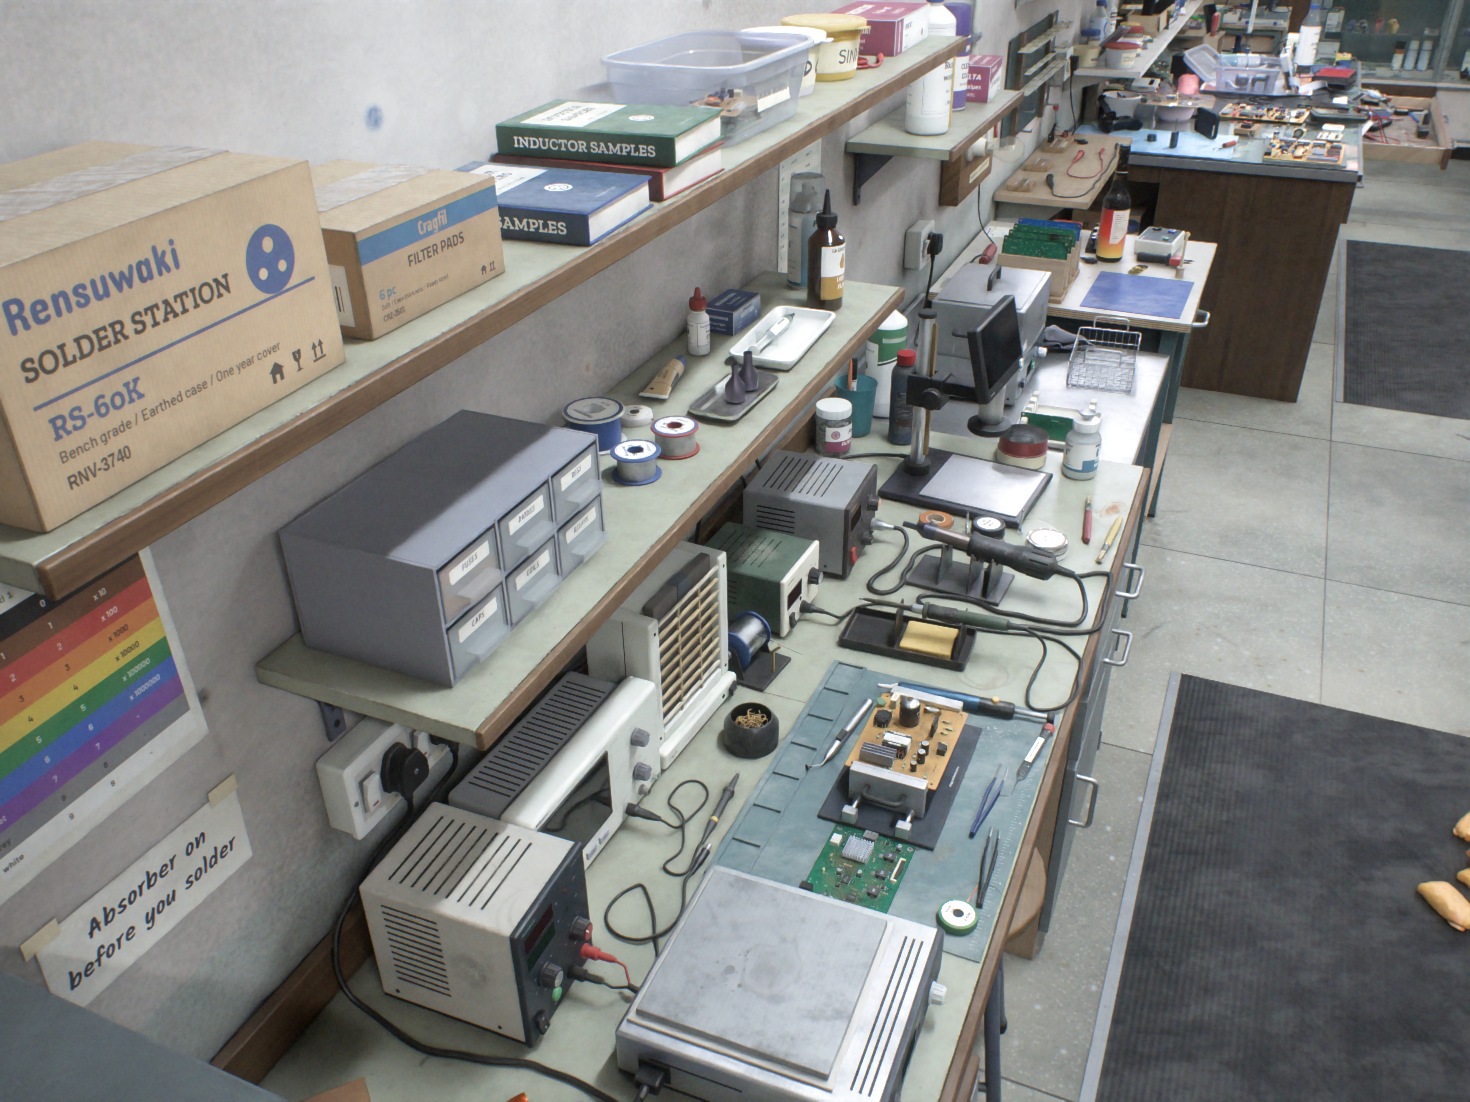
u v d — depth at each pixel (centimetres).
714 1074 106.4
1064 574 176.0
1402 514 353.6
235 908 107.5
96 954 93.6
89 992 93.8
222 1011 108.6
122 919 95.4
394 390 78.9
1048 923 211.9
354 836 116.1
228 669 100.8
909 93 216.7
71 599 85.1
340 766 112.7
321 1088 111.9
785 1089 103.9
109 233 60.4
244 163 71.7
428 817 119.9
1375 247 570.8
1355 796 252.2
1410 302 505.9
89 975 93.4
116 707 90.7
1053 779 147.1
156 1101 67.7
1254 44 650.5
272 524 102.2
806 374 155.5
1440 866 235.1
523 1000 111.0
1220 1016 206.4
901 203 256.8
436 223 85.7
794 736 153.8
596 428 135.1
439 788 127.7
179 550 93.4
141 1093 68.1
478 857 115.1
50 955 89.6
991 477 210.1
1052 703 159.2
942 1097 110.4
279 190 70.7
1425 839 241.3
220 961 107.1
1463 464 380.1
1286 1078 196.1
